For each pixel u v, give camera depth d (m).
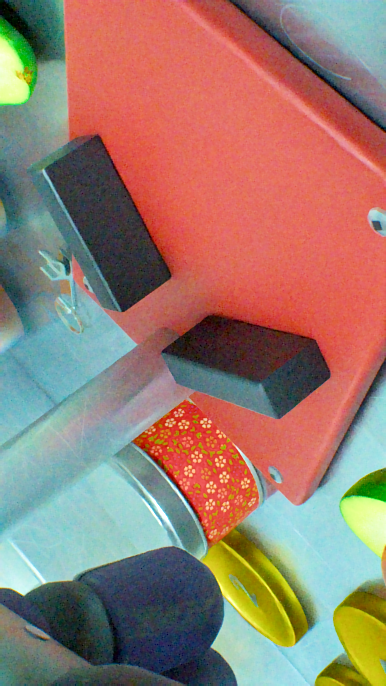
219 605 0.128
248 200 0.364
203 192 0.385
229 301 0.421
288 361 0.378
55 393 0.757
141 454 0.531
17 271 0.658
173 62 0.350
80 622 0.117
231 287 0.412
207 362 0.404
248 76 0.322
